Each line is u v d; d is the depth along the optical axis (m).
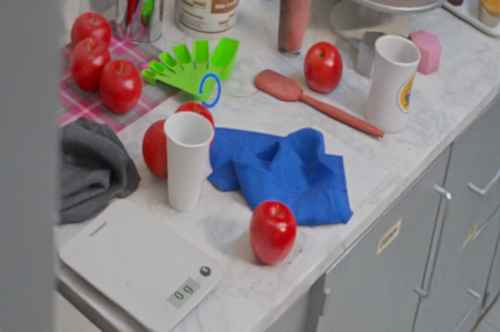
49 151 0.387
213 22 2.110
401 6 2.084
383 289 2.028
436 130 2.020
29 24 0.354
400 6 2.083
